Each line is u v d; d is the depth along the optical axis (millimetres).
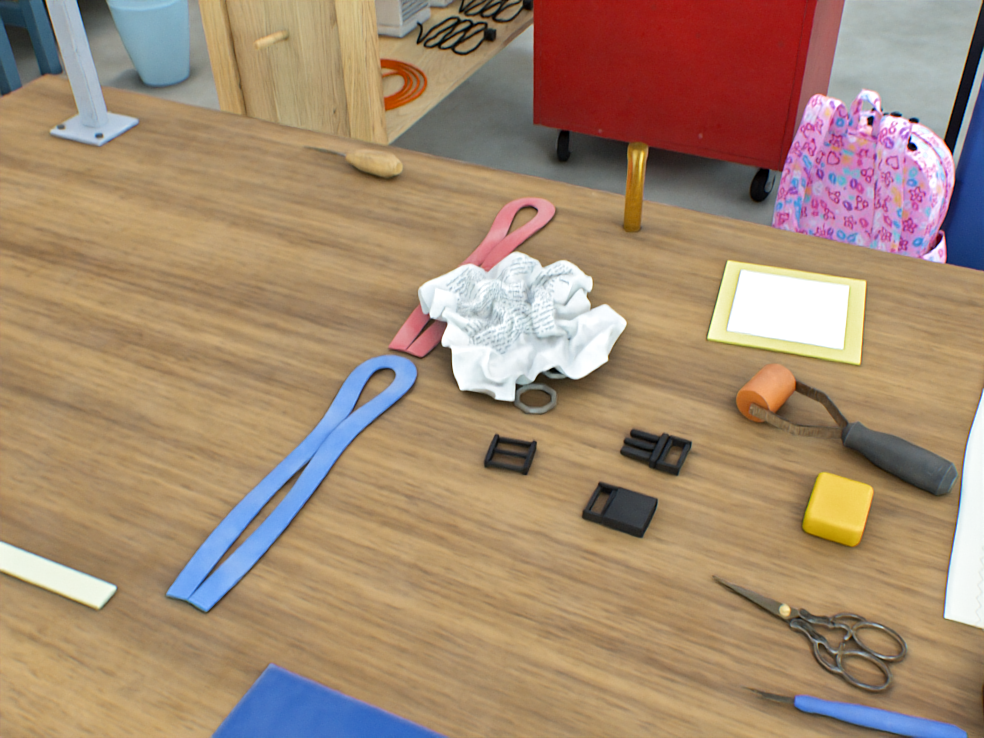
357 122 2274
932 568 708
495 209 1096
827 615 679
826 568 710
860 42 3469
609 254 1023
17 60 3508
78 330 944
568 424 830
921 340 905
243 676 653
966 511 745
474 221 1078
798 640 665
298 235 1064
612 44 2530
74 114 1301
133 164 1193
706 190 2720
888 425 821
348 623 683
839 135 2062
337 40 2194
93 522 758
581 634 672
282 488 781
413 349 904
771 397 809
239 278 1004
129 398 867
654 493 769
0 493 784
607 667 652
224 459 807
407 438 821
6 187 1157
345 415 840
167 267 1022
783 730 615
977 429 813
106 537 747
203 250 1045
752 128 2498
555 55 2615
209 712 633
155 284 999
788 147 2486
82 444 824
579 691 639
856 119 2019
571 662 656
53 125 1278
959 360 882
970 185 2203
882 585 698
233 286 994
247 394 868
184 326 945
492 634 674
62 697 644
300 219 1089
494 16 2887
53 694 646
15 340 934
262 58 2312
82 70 1210
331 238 1058
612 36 2518
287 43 2257
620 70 2561
